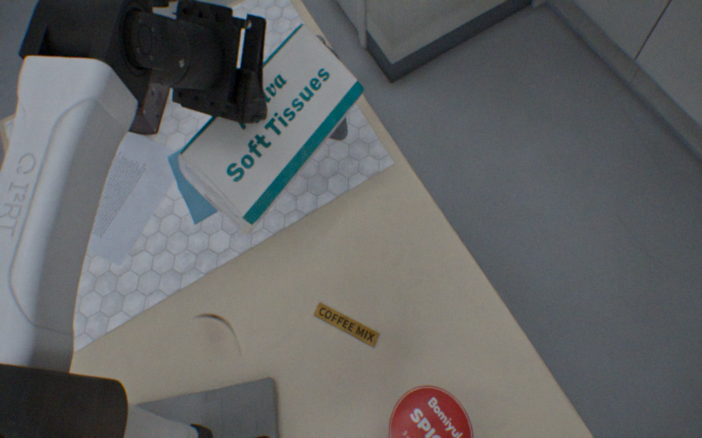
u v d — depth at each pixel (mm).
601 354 1401
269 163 604
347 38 1959
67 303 325
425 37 1760
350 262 802
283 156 611
